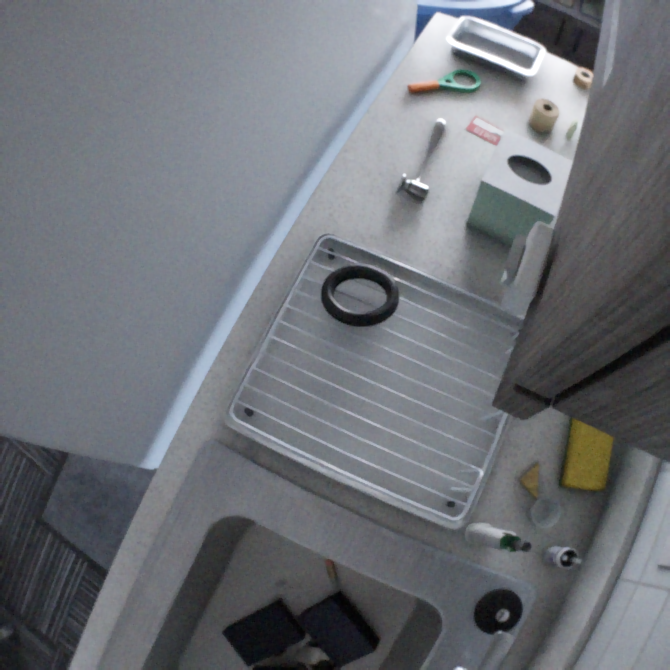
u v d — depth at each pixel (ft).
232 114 1.774
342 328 2.378
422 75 2.928
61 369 1.445
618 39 0.672
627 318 0.361
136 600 1.967
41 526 4.821
